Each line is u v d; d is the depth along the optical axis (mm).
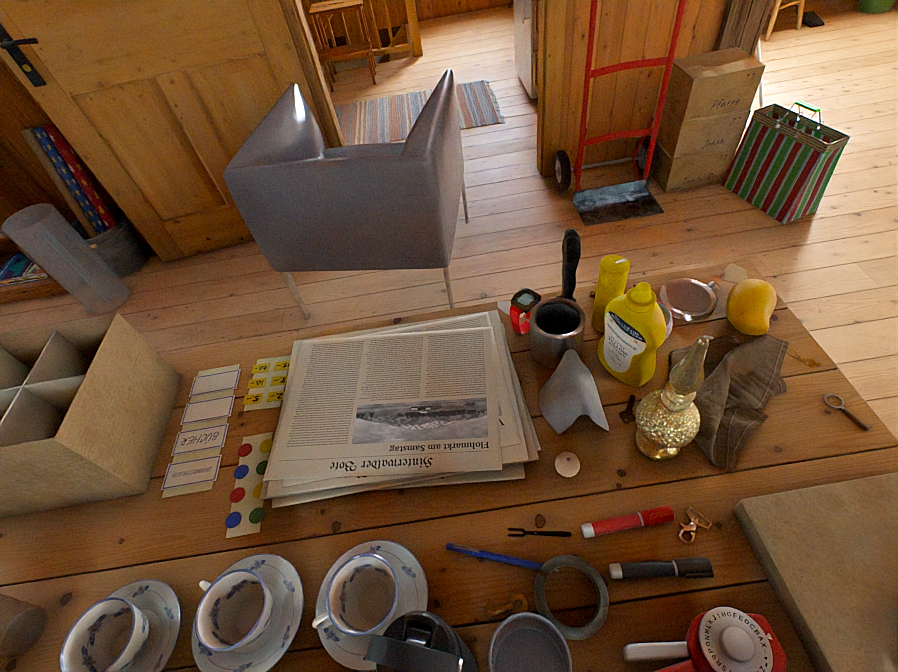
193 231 2343
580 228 2197
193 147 2068
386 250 1636
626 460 673
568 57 2081
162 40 1758
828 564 530
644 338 659
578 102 2238
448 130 1640
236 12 1752
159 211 2237
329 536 656
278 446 727
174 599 608
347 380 795
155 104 1906
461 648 411
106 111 1882
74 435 623
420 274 2126
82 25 1670
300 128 1749
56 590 654
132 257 2370
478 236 2253
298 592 596
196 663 557
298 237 1633
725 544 587
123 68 1790
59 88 1786
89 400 658
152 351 811
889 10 3352
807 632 501
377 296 2066
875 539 540
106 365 701
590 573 564
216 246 2435
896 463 625
